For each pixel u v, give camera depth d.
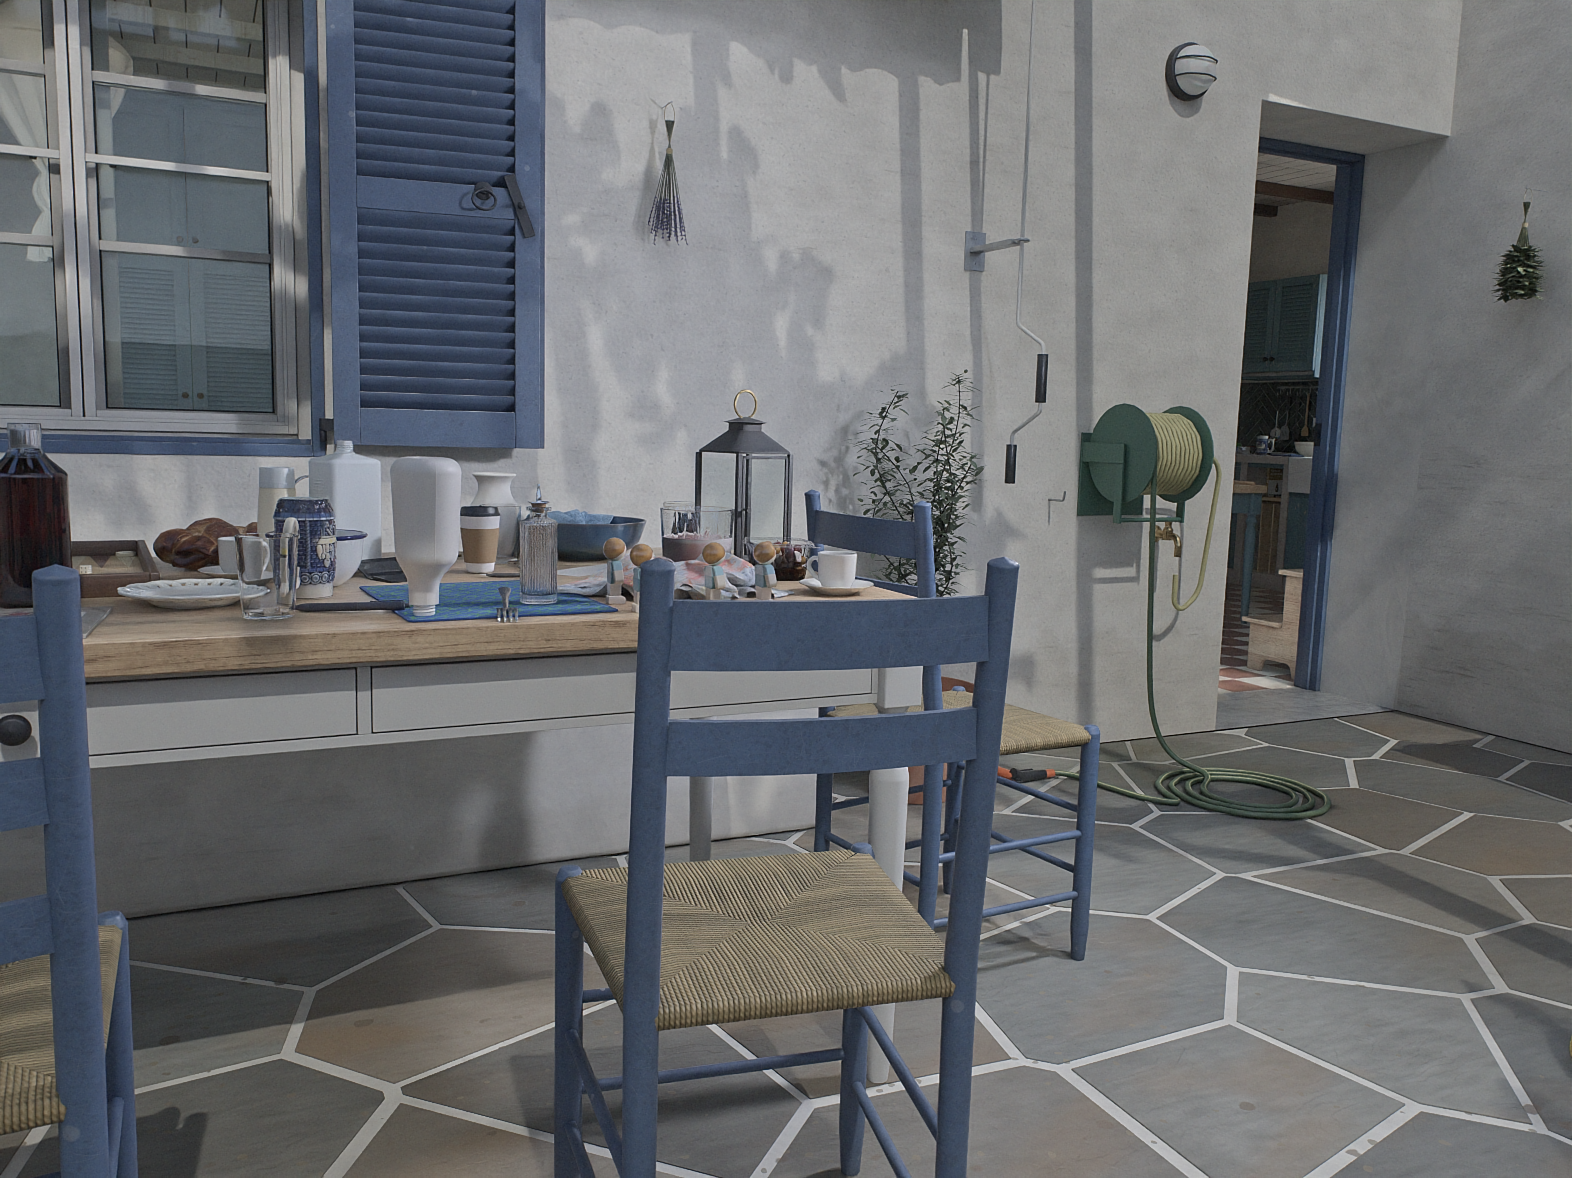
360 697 1.472
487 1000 2.108
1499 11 4.183
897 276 3.456
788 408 3.360
